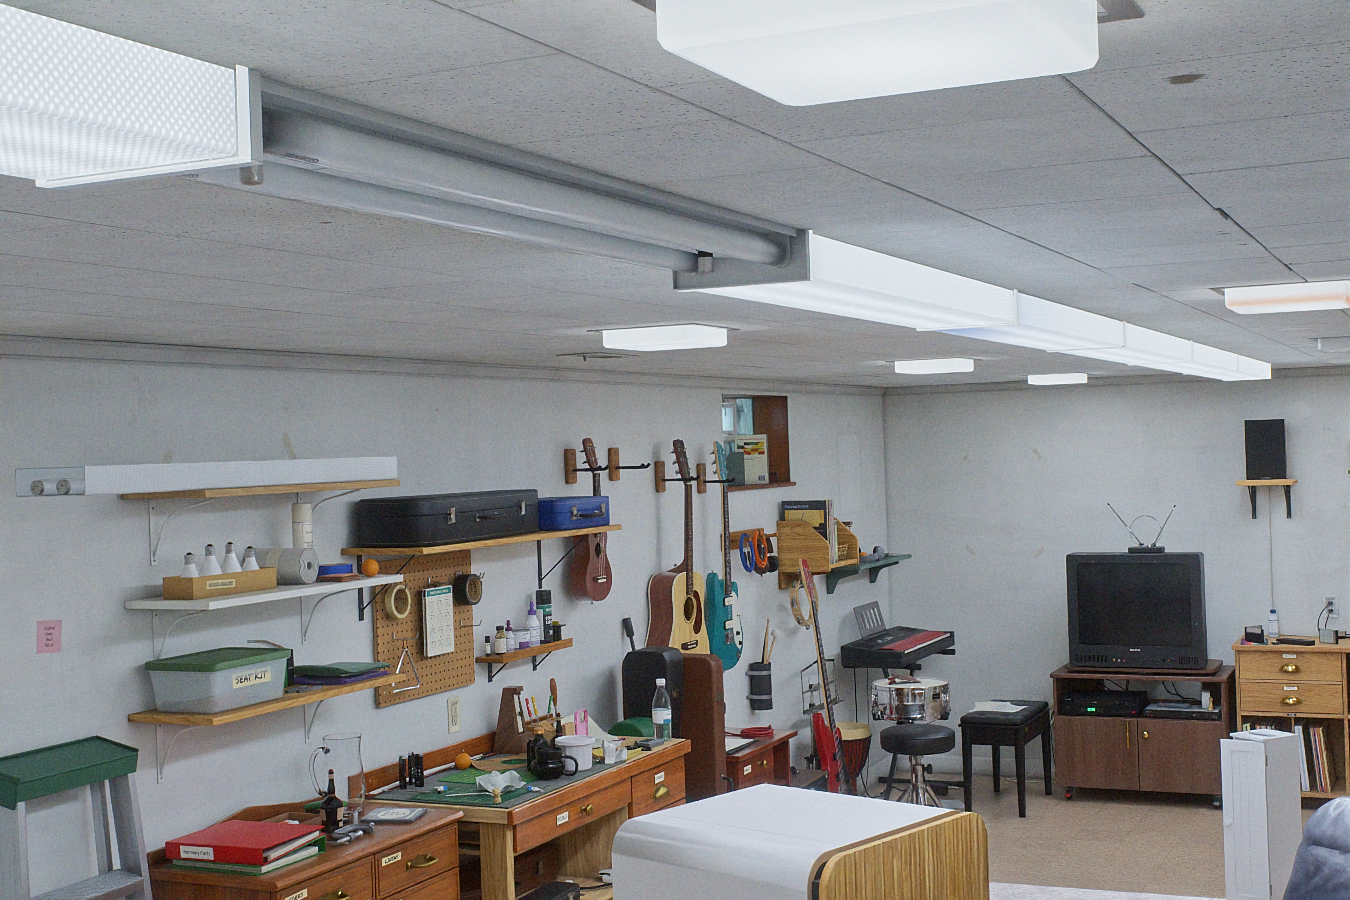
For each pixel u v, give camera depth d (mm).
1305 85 1538
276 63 1321
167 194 1941
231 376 4604
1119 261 3042
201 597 4202
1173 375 8940
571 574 6183
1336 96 1594
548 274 2936
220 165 1343
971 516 9444
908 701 7926
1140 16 1250
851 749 8079
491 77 1395
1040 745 9293
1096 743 8591
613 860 3445
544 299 3424
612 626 6572
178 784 4367
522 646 5792
